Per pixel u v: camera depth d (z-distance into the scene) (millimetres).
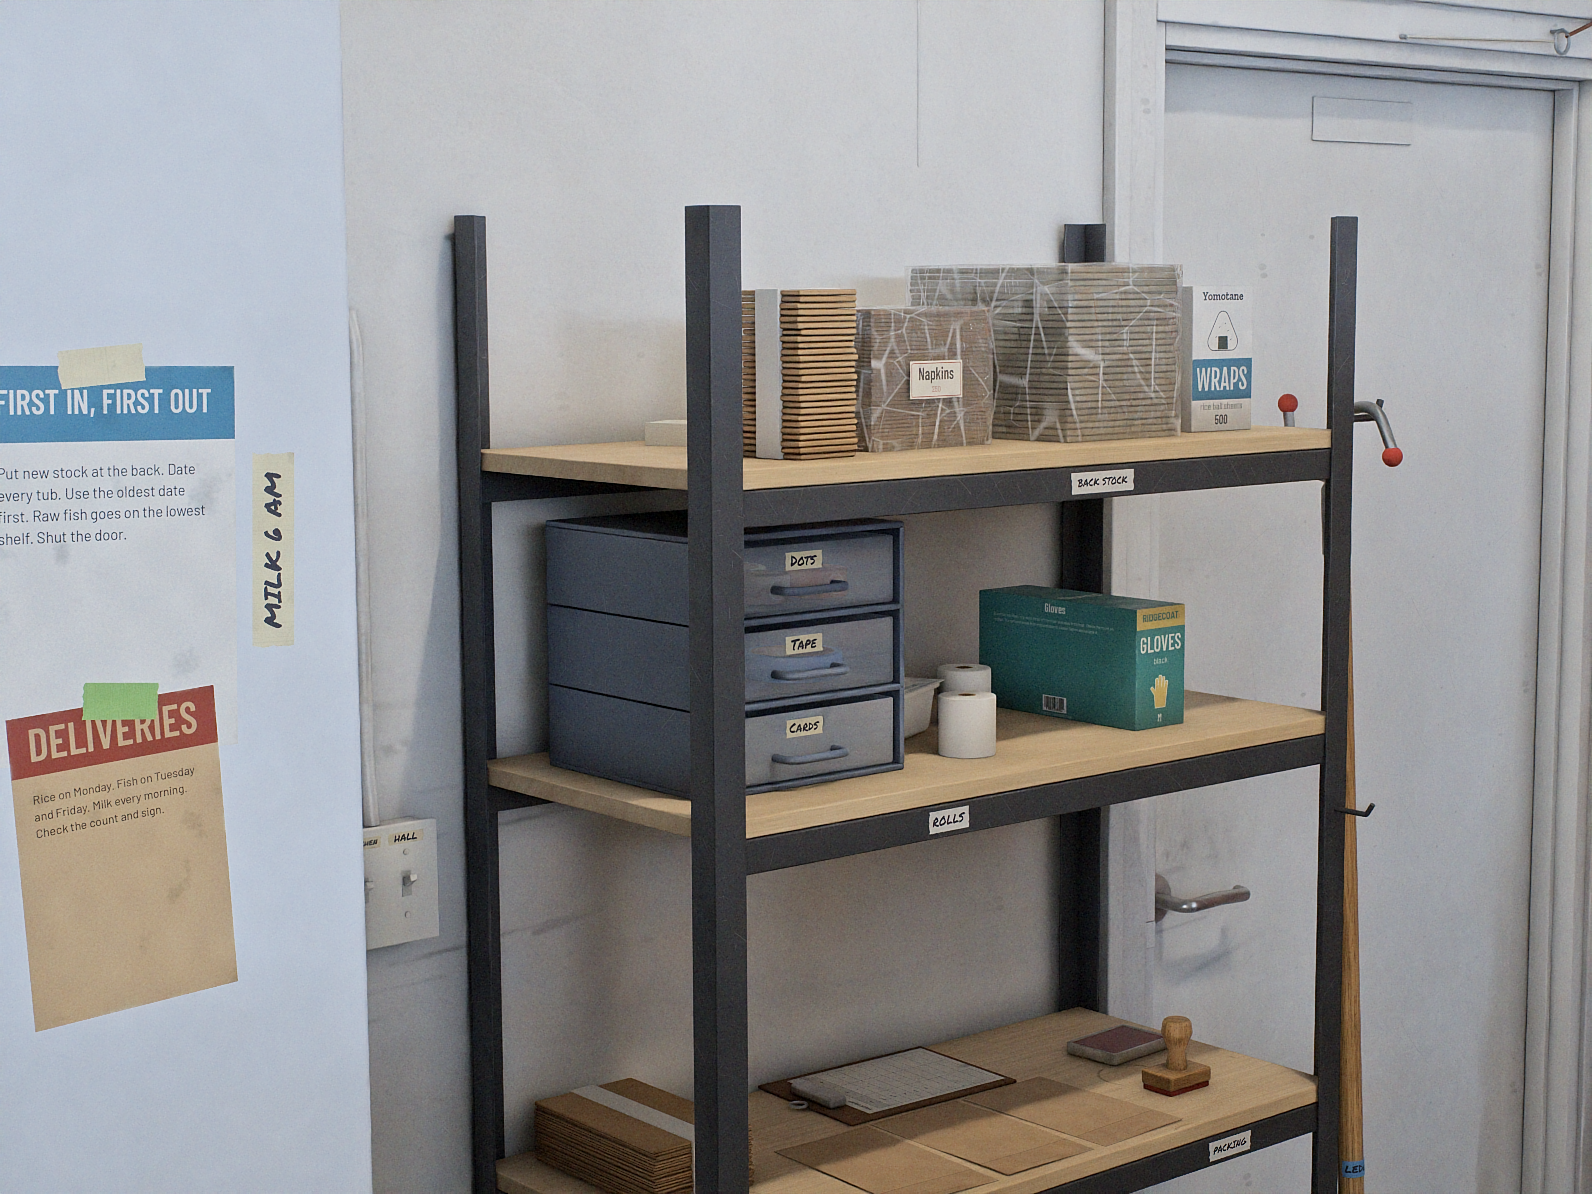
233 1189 1459
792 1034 2792
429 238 2409
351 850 1489
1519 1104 3821
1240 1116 2672
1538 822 3763
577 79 2499
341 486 1462
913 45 2773
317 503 1454
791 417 2268
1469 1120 3742
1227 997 3363
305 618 1455
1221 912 3340
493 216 2452
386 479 2403
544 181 2485
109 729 1384
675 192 2587
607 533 2350
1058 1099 2706
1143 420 2558
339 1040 1495
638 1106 2505
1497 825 3719
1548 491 3703
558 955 2581
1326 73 3310
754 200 2653
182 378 1393
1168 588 3216
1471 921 3699
